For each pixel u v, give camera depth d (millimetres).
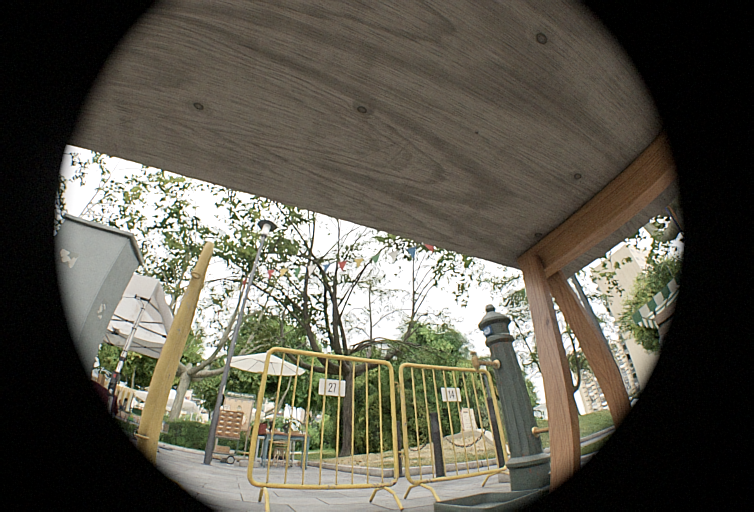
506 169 477
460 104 389
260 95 375
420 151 449
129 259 1609
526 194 521
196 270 913
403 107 393
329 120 407
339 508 1533
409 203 537
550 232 604
